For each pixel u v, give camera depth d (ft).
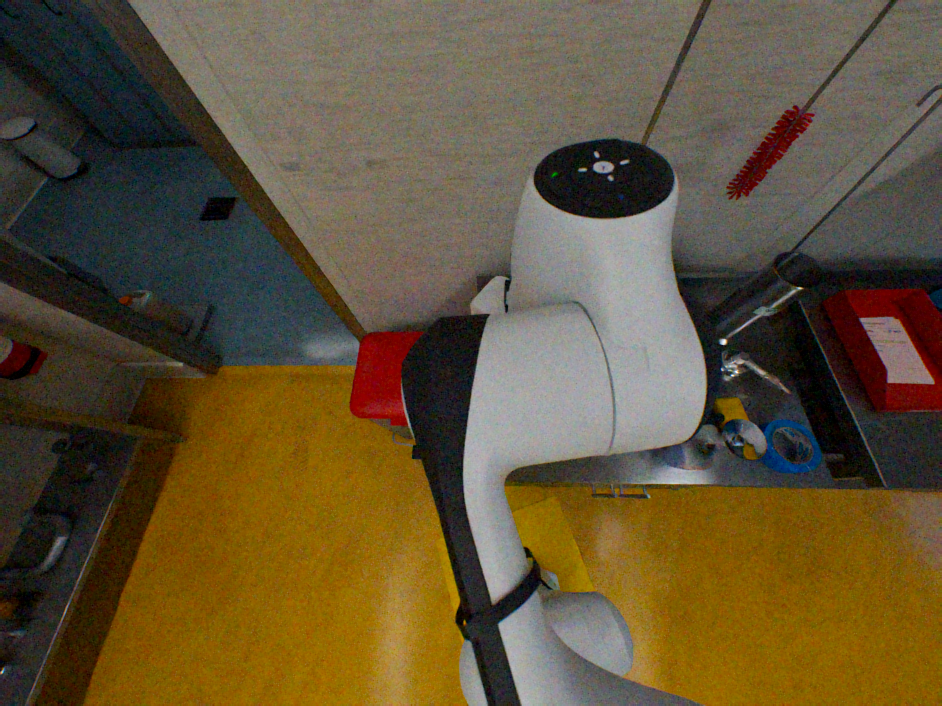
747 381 2.684
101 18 1.573
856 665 4.106
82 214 8.347
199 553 5.026
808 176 2.268
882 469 2.309
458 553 0.509
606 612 1.524
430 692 4.221
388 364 3.785
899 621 4.255
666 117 1.938
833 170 2.224
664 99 1.569
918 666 4.072
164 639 4.605
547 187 0.538
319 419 5.793
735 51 1.648
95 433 5.017
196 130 2.052
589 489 5.094
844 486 4.174
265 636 4.556
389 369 3.759
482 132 2.038
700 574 4.575
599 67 1.720
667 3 1.494
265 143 2.129
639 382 0.519
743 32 1.581
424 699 4.197
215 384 6.184
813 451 2.326
